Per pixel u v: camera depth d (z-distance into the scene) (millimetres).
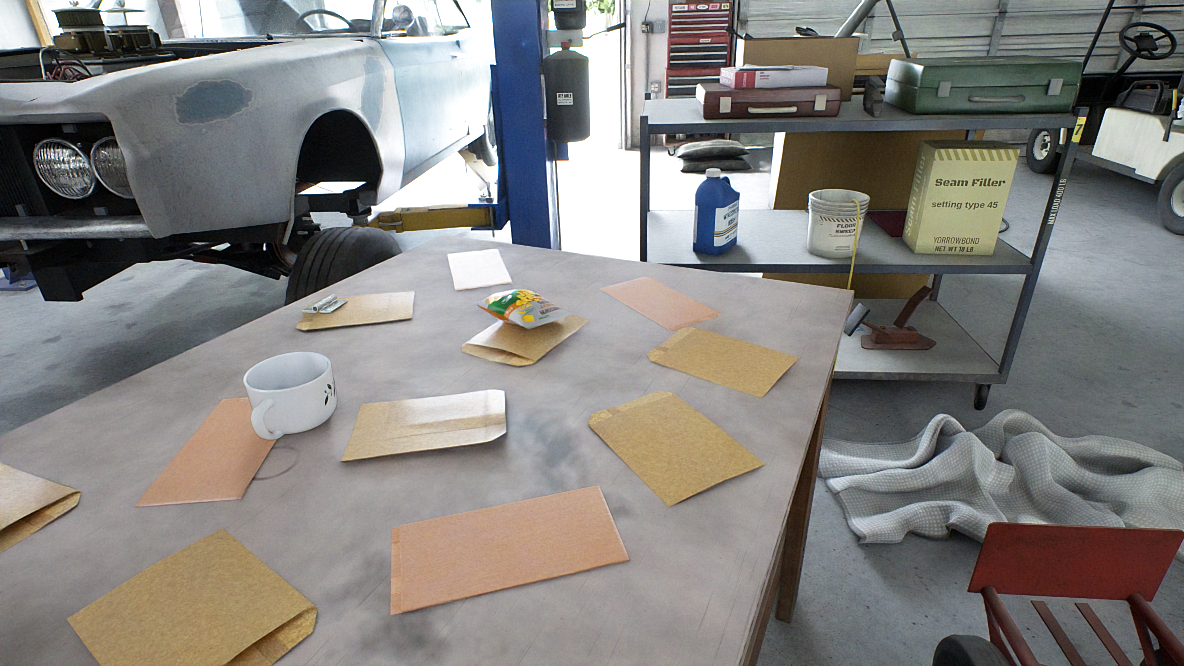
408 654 559
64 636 587
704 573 631
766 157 6341
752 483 749
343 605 609
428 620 591
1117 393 2341
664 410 880
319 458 817
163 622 591
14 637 588
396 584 629
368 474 785
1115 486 1795
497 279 1362
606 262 1441
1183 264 3457
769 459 789
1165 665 1178
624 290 1285
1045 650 1420
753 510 708
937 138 2532
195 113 1722
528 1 2827
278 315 1228
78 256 1924
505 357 1045
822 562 1664
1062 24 6074
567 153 3365
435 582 629
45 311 3332
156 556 673
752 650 1155
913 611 1521
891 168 2632
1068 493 1744
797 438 826
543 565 644
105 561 669
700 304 1213
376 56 2843
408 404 924
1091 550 1196
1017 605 1528
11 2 4356
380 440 840
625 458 796
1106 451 1891
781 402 903
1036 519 1726
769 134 6752
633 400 917
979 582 1255
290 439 857
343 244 2093
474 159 4340
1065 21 6061
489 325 1160
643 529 687
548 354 1053
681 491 737
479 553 661
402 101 3080
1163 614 1495
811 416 870
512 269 1418
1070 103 1852
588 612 593
